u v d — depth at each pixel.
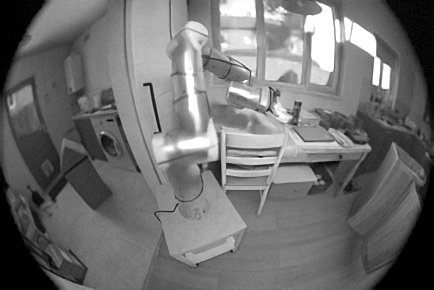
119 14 0.333
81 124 1.386
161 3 0.521
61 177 1.285
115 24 0.361
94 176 1.027
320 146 0.755
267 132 0.946
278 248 0.782
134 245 0.792
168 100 0.862
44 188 0.875
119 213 1.058
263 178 0.947
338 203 0.986
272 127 1.007
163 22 0.621
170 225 0.520
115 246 0.724
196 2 0.972
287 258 0.680
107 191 1.186
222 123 1.098
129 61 0.468
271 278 0.559
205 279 0.610
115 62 0.470
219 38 1.287
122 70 0.492
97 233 0.771
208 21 1.102
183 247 0.430
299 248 0.728
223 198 0.660
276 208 1.141
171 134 0.393
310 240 0.758
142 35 0.469
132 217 1.050
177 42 0.387
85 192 0.906
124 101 0.578
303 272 0.520
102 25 1.054
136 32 0.422
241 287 0.534
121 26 0.371
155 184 0.896
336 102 1.310
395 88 0.750
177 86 0.378
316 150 0.745
